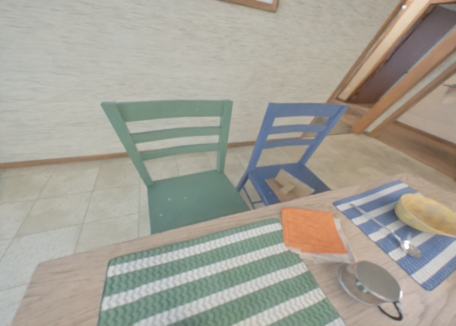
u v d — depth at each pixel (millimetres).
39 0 641
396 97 1997
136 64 914
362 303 287
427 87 1852
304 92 1465
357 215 455
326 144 2138
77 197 1101
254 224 396
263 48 1042
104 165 1364
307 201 476
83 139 1212
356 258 356
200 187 796
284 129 758
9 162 1189
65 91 923
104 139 1265
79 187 1165
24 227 915
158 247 328
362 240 398
